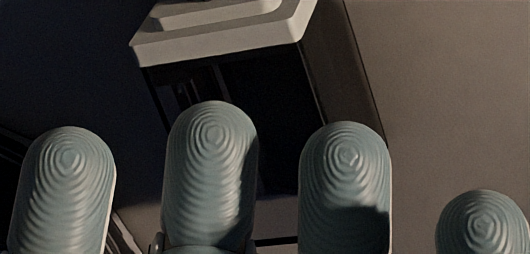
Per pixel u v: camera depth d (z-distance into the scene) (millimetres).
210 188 169
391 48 259
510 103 259
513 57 253
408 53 258
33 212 164
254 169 174
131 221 307
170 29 232
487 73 256
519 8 246
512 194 273
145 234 308
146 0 267
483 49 253
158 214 303
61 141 167
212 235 168
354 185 163
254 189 177
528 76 254
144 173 297
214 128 171
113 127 291
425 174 276
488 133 265
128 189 301
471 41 253
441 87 261
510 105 260
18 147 297
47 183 165
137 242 311
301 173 168
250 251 172
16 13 279
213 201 169
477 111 262
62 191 164
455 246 147
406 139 271
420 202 281
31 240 163
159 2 238
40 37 281
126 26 273
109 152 171
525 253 147
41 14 277
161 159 293
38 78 288
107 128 291
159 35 232
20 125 298
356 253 161
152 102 283
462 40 253
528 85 256
